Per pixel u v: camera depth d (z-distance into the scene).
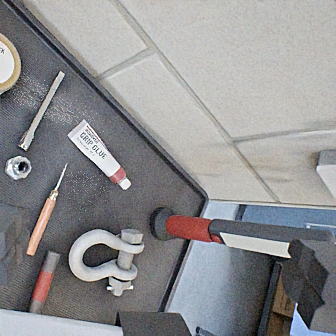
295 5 0.315
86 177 0.524
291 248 0.086
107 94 0.549
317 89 0.382
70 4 0.460
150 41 0.450
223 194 0.723
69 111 0.515
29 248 0.441
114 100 0.558
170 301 0.598
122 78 0.547
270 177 0.577
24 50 0.477
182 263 0.627
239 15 0.352
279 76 0.392
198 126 0.556
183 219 0.554
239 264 2.460
